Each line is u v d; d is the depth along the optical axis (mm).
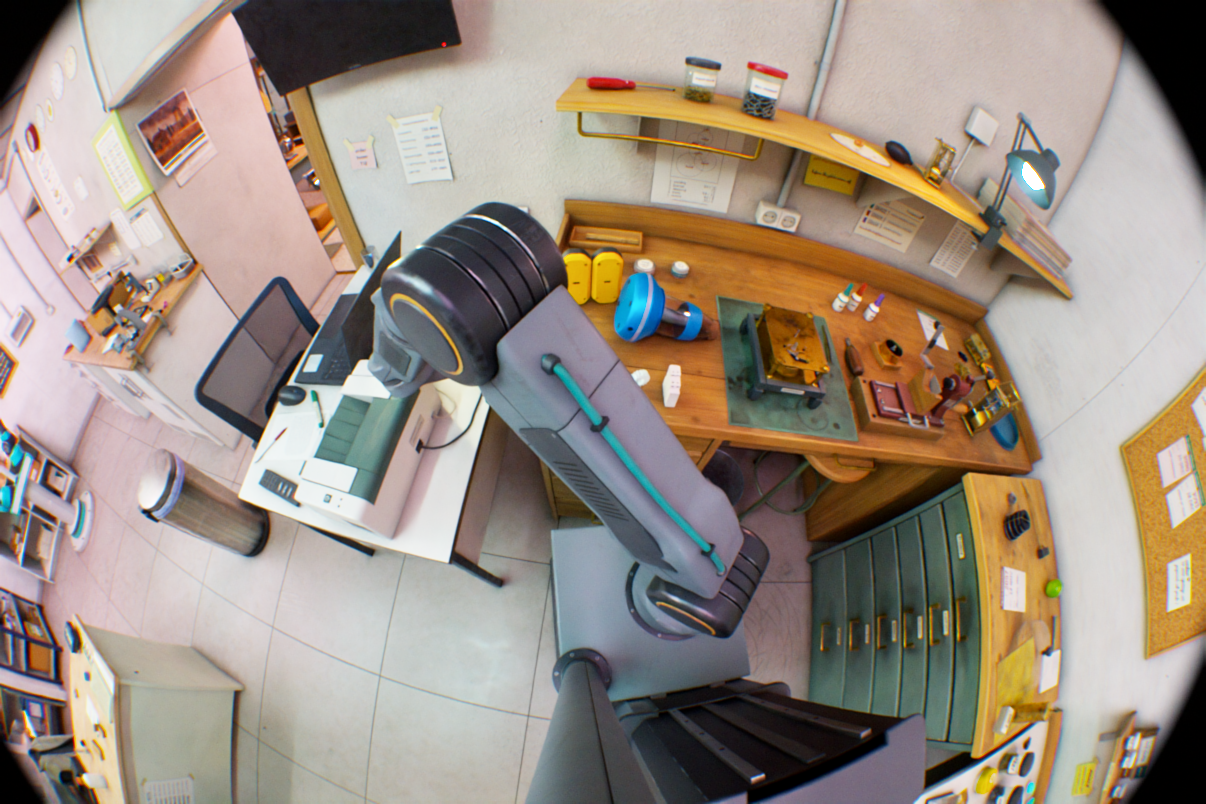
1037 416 650
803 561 1416
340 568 1363
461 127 781
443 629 1278
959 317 942
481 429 876
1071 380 500
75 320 816
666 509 286
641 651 524
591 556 601
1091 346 406
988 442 692
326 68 516
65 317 1155
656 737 316
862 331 859
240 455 1596
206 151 936
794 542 1460
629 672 507
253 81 982
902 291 948
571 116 747
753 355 733
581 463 271
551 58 616
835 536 1372
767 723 282
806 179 768
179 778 415
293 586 1297
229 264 1368
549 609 1338
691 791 183
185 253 1068
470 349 210
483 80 667
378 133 778
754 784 166
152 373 999
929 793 289
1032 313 652
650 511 286
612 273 777
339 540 1172
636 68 621
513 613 1325
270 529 1415
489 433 1078
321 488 633
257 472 795
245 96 991
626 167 856
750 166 786
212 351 1375
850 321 875
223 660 1050
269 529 1407
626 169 862
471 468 827
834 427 706
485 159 866
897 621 785
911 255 851
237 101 960
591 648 527
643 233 1003
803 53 493
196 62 570
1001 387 609
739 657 513
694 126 726
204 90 723
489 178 918
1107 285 302
